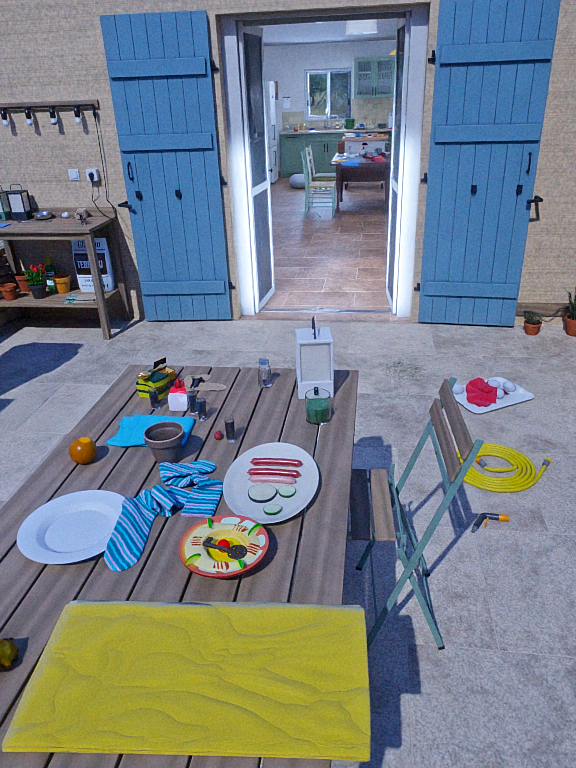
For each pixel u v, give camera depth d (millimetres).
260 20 4080
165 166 4335
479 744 1682
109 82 4203
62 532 1428
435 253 4380
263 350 4298
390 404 3498
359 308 5037
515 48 3695
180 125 4205
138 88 4111
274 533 1408
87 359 4257
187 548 1302
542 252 4326
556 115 3924
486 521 2504
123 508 1451
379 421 3325
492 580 2235
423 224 4351
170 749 937
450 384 1919
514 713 1761
